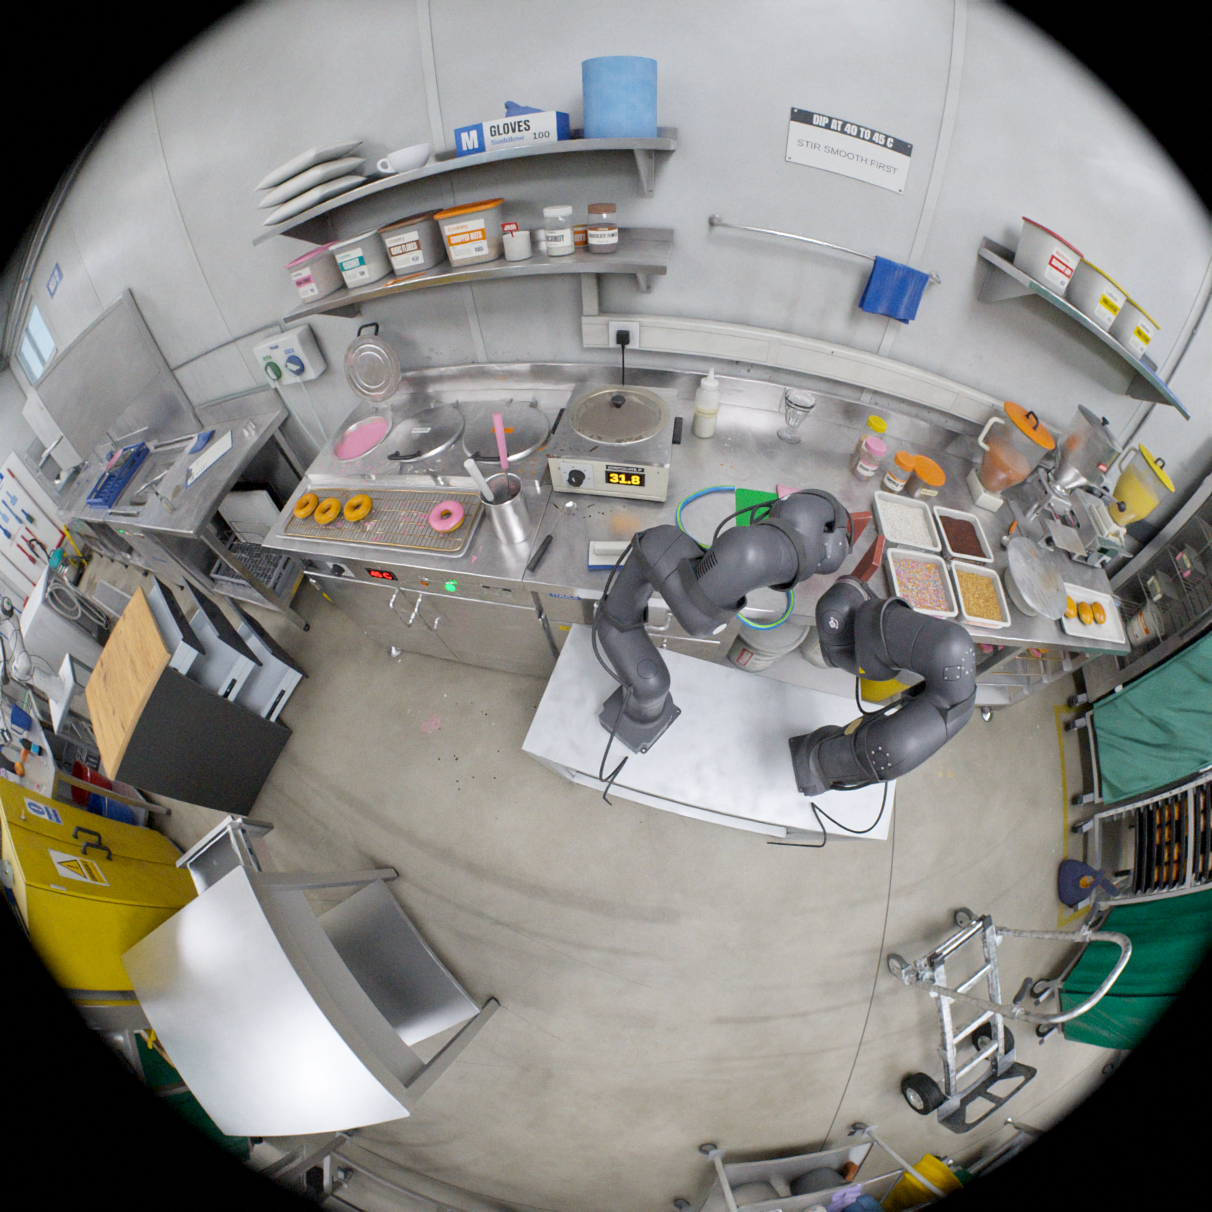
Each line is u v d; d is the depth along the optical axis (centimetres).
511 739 158.0
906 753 39.9
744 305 95.6
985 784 134.5
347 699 164.2
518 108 47.0
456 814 141.1
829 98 40.8
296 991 41.4
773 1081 74.8
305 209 56.2
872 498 102.9
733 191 68.8
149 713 78.1
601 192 73.6
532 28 32.7
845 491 103.9
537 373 123.0
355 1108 24.8
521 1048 88.2
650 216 78.2
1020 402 89.7
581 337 112.2
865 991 93.8
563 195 74.8
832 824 75.4
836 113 43.7
